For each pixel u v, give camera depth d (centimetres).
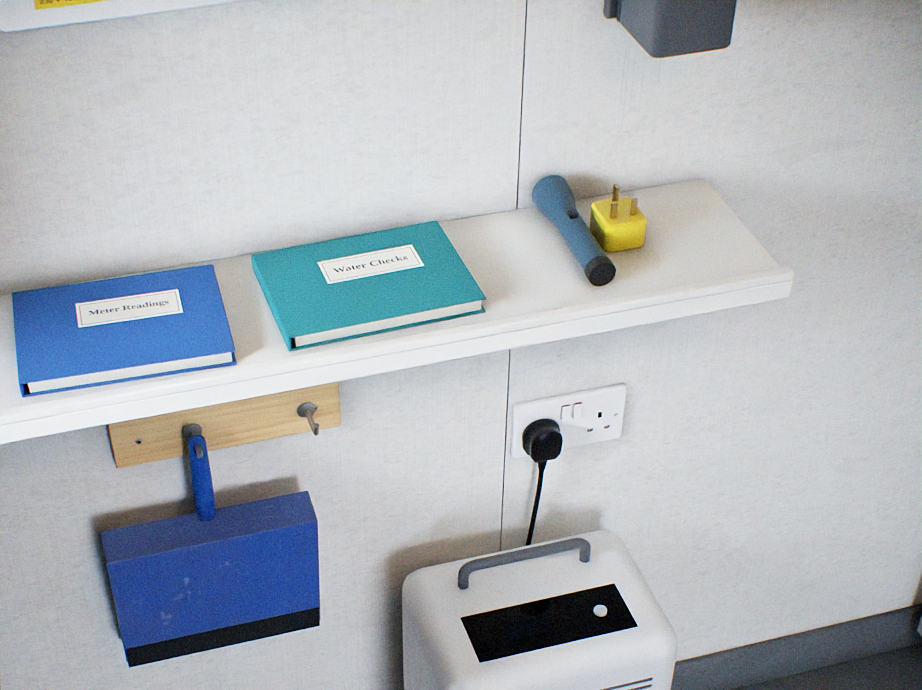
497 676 169.9
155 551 164.9
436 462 179.3
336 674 200.3
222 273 149.2
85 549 172.5
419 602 179.0
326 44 139.1
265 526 167.7
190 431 162.4
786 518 205.6
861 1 152.7
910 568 221.8
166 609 173.2
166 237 147.9
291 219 150.7
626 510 194.9
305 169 147.3
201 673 192.5
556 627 174.7
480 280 147.6
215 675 193.5
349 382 167.1
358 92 143.3
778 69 155.4
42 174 139.6
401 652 201.1
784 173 164.9
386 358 138.9
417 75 143.9
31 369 134.7
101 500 168.2
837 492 204.9
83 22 122.6
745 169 162.9
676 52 137.9
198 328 139.1
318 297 142.7
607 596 178.4
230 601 175.6
